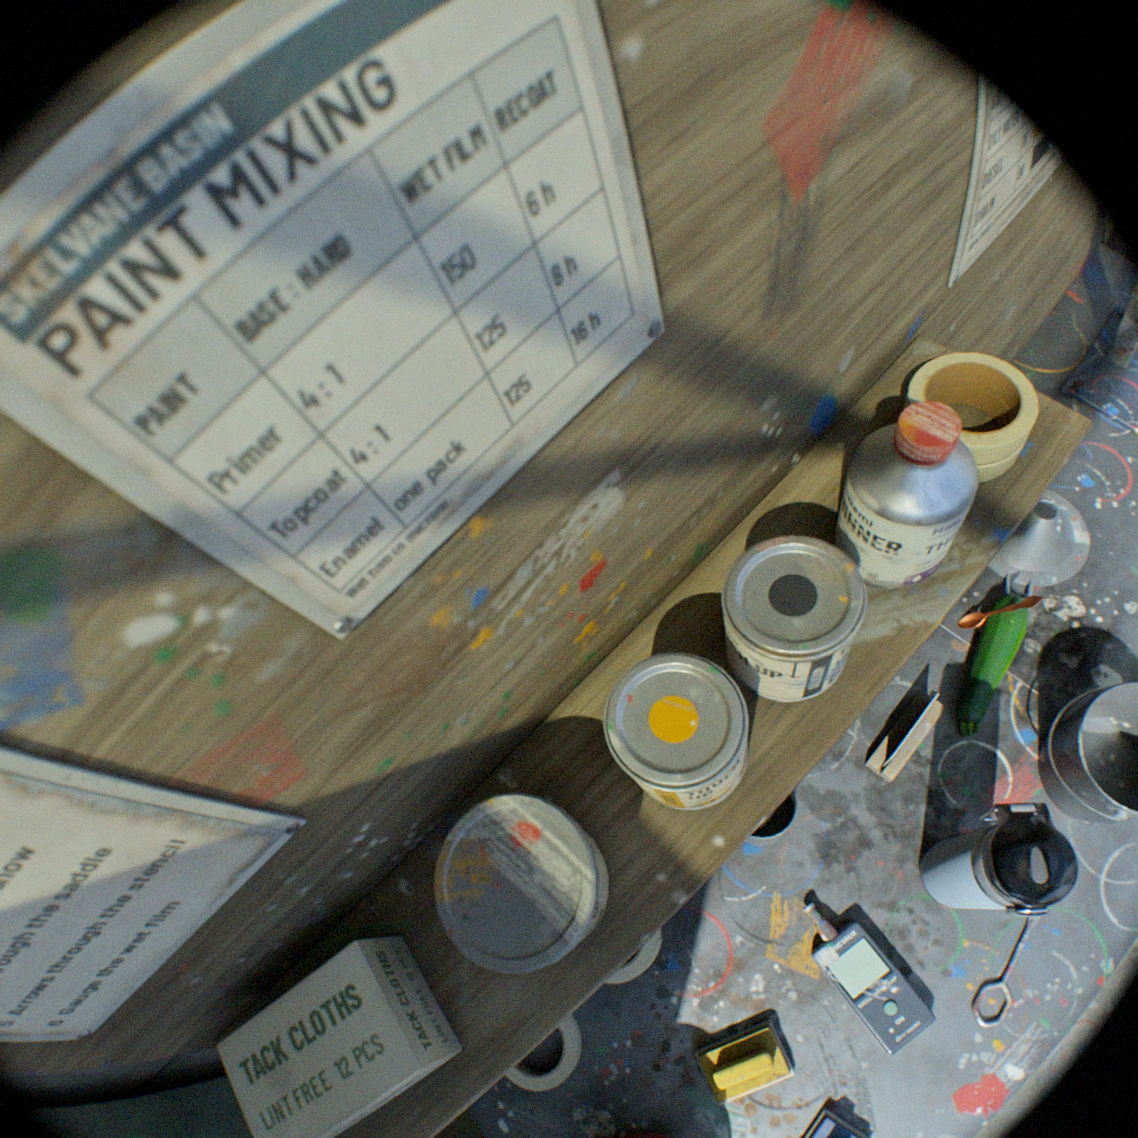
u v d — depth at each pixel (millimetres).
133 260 151
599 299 270
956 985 630
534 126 199
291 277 182
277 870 396
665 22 204
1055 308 925
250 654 271
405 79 164
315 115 156
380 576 288
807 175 312
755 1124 638
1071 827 651
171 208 149
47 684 212
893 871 703
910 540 405
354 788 396
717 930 741
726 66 234
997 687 743
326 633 294
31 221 129
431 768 449
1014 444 446
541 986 439
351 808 409
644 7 195
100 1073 496
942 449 354
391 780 421
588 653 505
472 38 167
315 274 186
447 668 381
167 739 268
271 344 191
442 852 418
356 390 221
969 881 528
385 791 425
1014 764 702
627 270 269
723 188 280
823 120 292
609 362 300
